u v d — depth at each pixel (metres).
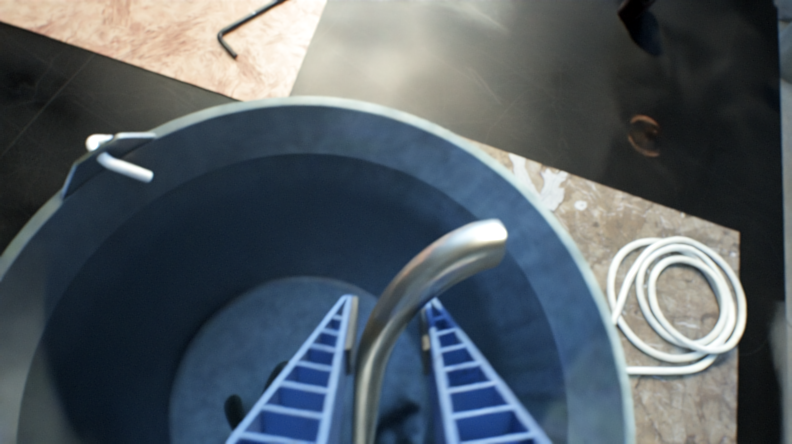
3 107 0.502
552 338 0.322
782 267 0.625
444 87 0.611
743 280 0.608
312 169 0.343
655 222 0.608
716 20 0.741
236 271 0.440
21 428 0.256
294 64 0.578
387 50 0.611
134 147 0.271
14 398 0.253
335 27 0.607
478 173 0.315
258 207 0.370
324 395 0.122
